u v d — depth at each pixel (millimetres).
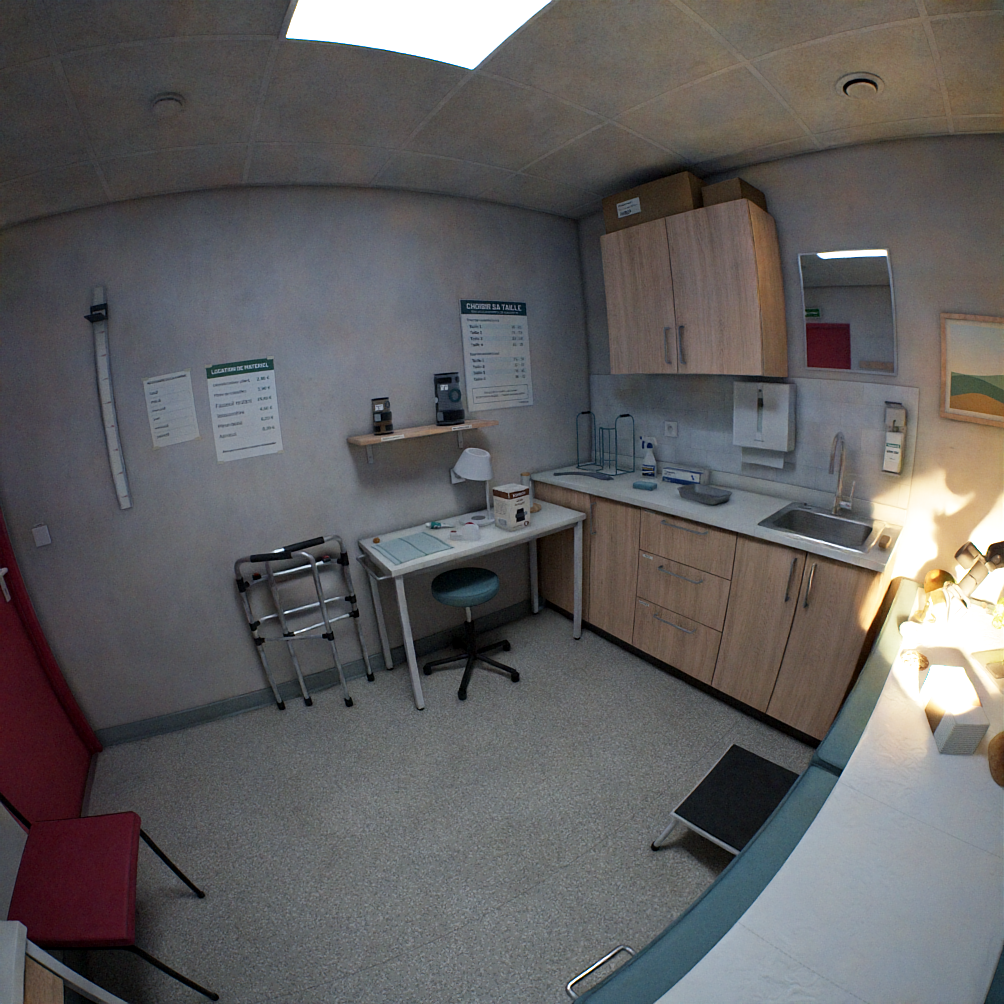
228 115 920
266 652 1959
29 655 1206
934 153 694
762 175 1369
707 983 318
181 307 1465
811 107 836
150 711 1663
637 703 1864
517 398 2425
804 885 416
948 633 868
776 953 324
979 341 836
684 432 2181
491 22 690
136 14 364
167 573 1648
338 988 696
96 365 1311
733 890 459
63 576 1374
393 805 1416
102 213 1149
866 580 1098
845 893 367
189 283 1455
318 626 1978
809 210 1263
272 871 1079
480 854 1193
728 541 1581
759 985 285
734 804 1017
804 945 316
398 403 2082
